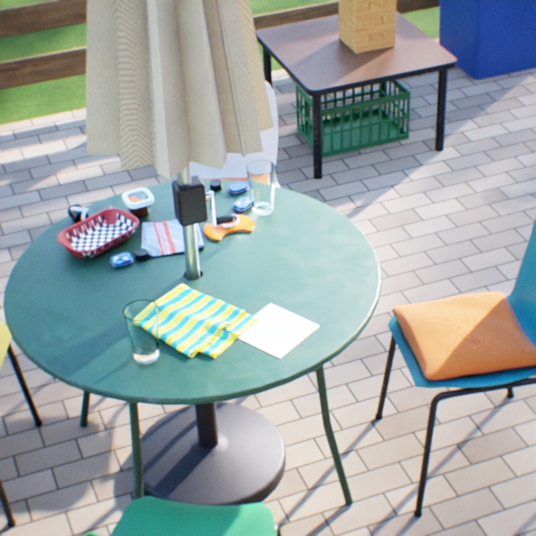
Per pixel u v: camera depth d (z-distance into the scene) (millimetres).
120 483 3593
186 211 3080
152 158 2824
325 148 5293
